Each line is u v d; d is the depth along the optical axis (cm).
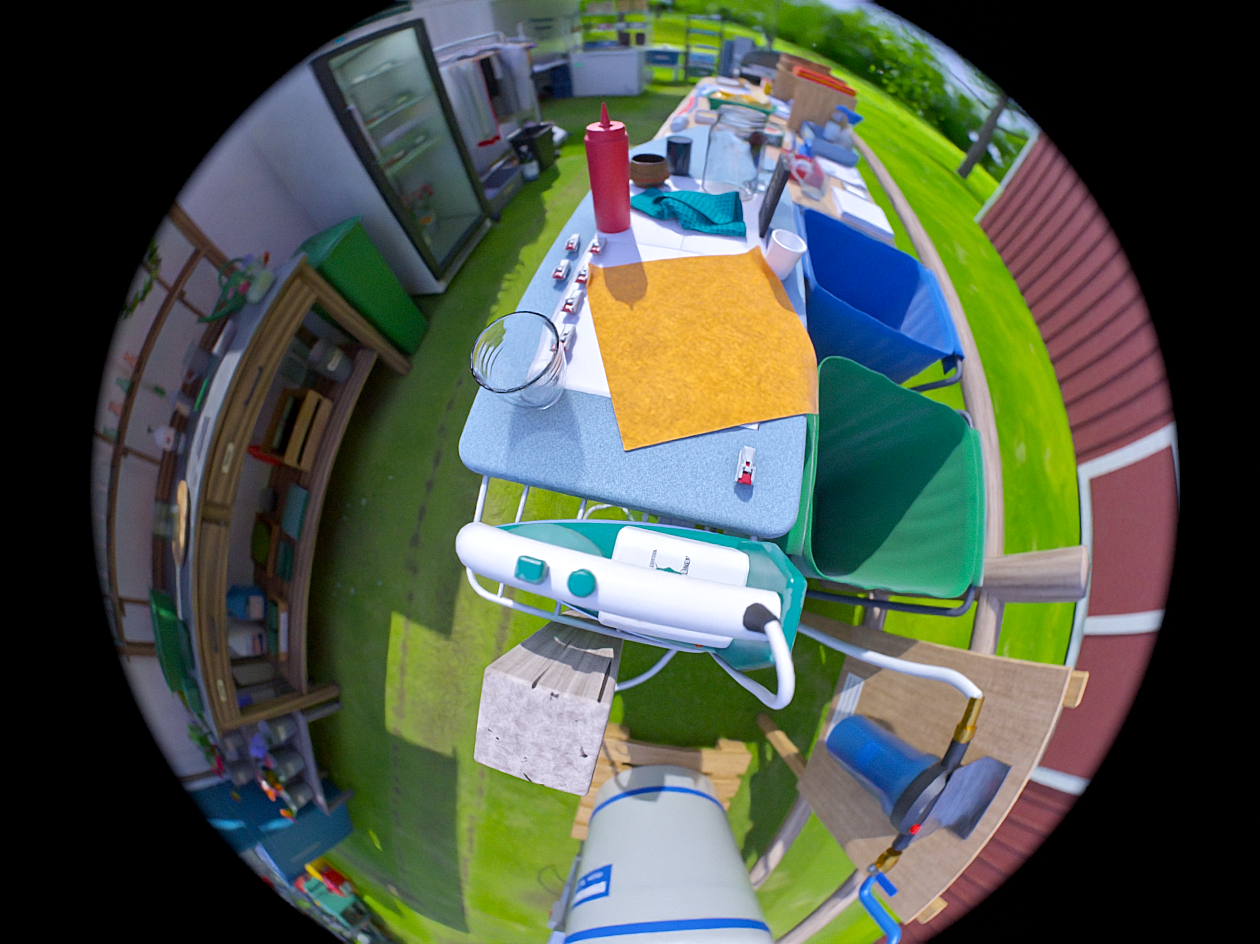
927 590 42.5
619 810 65.6
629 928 20.5
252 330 44.7
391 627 110.1
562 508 120.1
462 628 110.9
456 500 121.1
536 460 32.3
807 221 56.4
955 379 46.0
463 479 122.8
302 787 54.6
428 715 101.9
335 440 100.2
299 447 89.0
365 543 115.2
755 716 102.7
